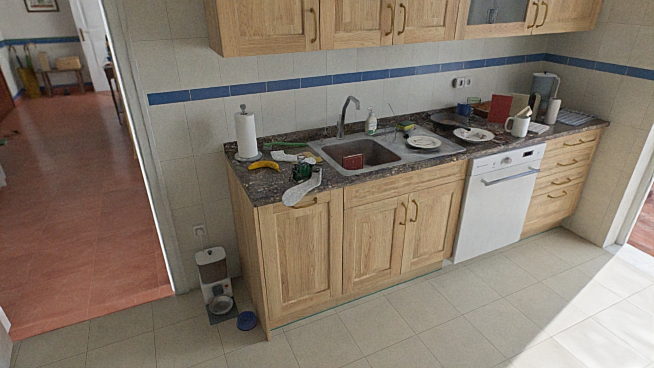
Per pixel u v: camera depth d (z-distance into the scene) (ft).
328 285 6.856
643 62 7.617
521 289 7.896
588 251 9.008
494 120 8.293
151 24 5.643
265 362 6.392
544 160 8.044
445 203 7.257
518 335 6.862
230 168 6.667
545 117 8.211
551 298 7.666
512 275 8.277
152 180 6.585
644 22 7.469
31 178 12.559
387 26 6.107
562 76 9.161
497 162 7.241
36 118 18.270
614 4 7.871
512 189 7.839
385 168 6.266
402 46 7.633
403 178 6.536
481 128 7.987
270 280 6.185
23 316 7.305
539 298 7.668
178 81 6.130
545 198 8.687
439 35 6.605
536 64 9.496
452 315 7.283
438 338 6.811
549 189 8.600
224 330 6.989
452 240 7.842
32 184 12.178
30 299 7.702
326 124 7.640
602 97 8.441
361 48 7.266
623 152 8.279
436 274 8.315
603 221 8.969
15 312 7.396
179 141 6.537
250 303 7.580
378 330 6.974
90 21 21.244
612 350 6.573
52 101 20.961
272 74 6.740
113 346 6.688
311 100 7.276
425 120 8.474
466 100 8.995
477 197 7.452
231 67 6.390
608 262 8.650
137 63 5.778
